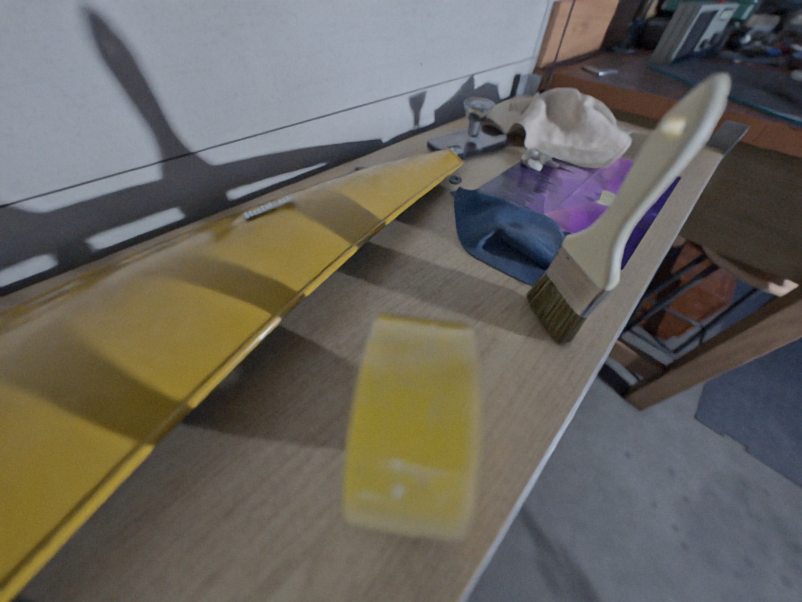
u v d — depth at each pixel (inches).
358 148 18.39
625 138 18.51
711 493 35.72
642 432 40.14
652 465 37.52
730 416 41.76
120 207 11.68
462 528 4.10
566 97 18.69
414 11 15.93
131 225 12.26
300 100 14.29
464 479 3.89
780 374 46.37
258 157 14.38
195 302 7.43
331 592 5.68
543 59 26.79
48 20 8.25
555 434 7.71
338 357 8.98
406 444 3.95
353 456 3.96
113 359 6.40
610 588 30.00
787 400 43.58
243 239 8.81
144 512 6.39
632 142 20.62
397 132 19.97
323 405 8.02
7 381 5.90
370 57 15.61
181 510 6.43
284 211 9.88
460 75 21.23
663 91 23.68
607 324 10.12
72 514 5.19
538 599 29.33
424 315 10.13
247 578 5.77
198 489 6.69
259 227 9.21
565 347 9.46
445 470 3.90
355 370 8.72
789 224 23.67
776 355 48.63
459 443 3.94
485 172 17.05
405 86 18.29
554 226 13.12
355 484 3.99
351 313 10.09
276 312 7.95
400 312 10.18
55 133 9.46
